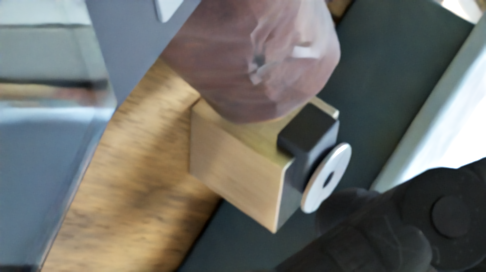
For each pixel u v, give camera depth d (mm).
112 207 486
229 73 386
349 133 580
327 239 181
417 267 181
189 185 546
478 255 184
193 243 596
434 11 578
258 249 583
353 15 589
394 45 581
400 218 183
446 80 557
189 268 592
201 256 591
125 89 284
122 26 266
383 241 180
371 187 559
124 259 529
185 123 502
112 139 451
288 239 580
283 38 373
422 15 579
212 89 409
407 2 582
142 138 474
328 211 239
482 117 639
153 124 475
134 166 482
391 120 575
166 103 474
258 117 439
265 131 491
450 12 576
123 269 535
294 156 484
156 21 281
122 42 270
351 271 177
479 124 643
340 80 586
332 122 487
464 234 184
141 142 475
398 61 579
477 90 588
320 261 177
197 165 526
